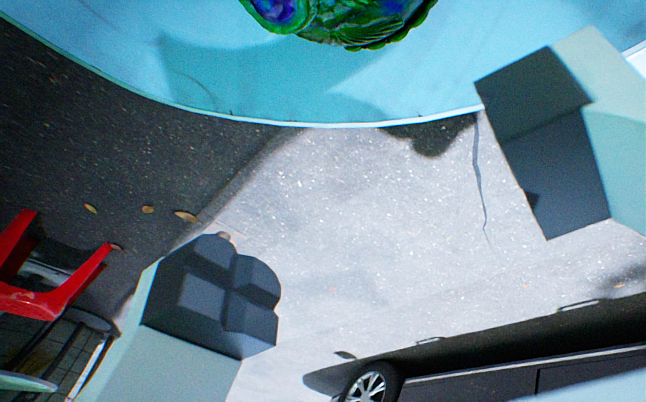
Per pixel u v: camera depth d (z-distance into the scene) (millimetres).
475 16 263
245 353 71
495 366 2174
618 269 1598
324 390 3945
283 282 2097
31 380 2000
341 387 3762
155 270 65
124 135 1311
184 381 65
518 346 2380
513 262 1653
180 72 330
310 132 1223
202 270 64
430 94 325
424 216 1484
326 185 1419
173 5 288
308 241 1736
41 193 1685
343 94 335
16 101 1290
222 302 63
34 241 2041
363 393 2842
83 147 1393
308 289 2125
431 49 290
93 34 321
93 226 1861
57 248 2115
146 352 59
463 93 320
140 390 59
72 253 2143
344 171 1348
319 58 306
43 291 2725
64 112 1275
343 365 3177
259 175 1421
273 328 71
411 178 1330
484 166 1243
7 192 1726
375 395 2835
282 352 3102
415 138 1190
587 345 2235
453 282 1853
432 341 2501
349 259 1812
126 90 1153
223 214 1653
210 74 328
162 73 334
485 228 1493
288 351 3061
